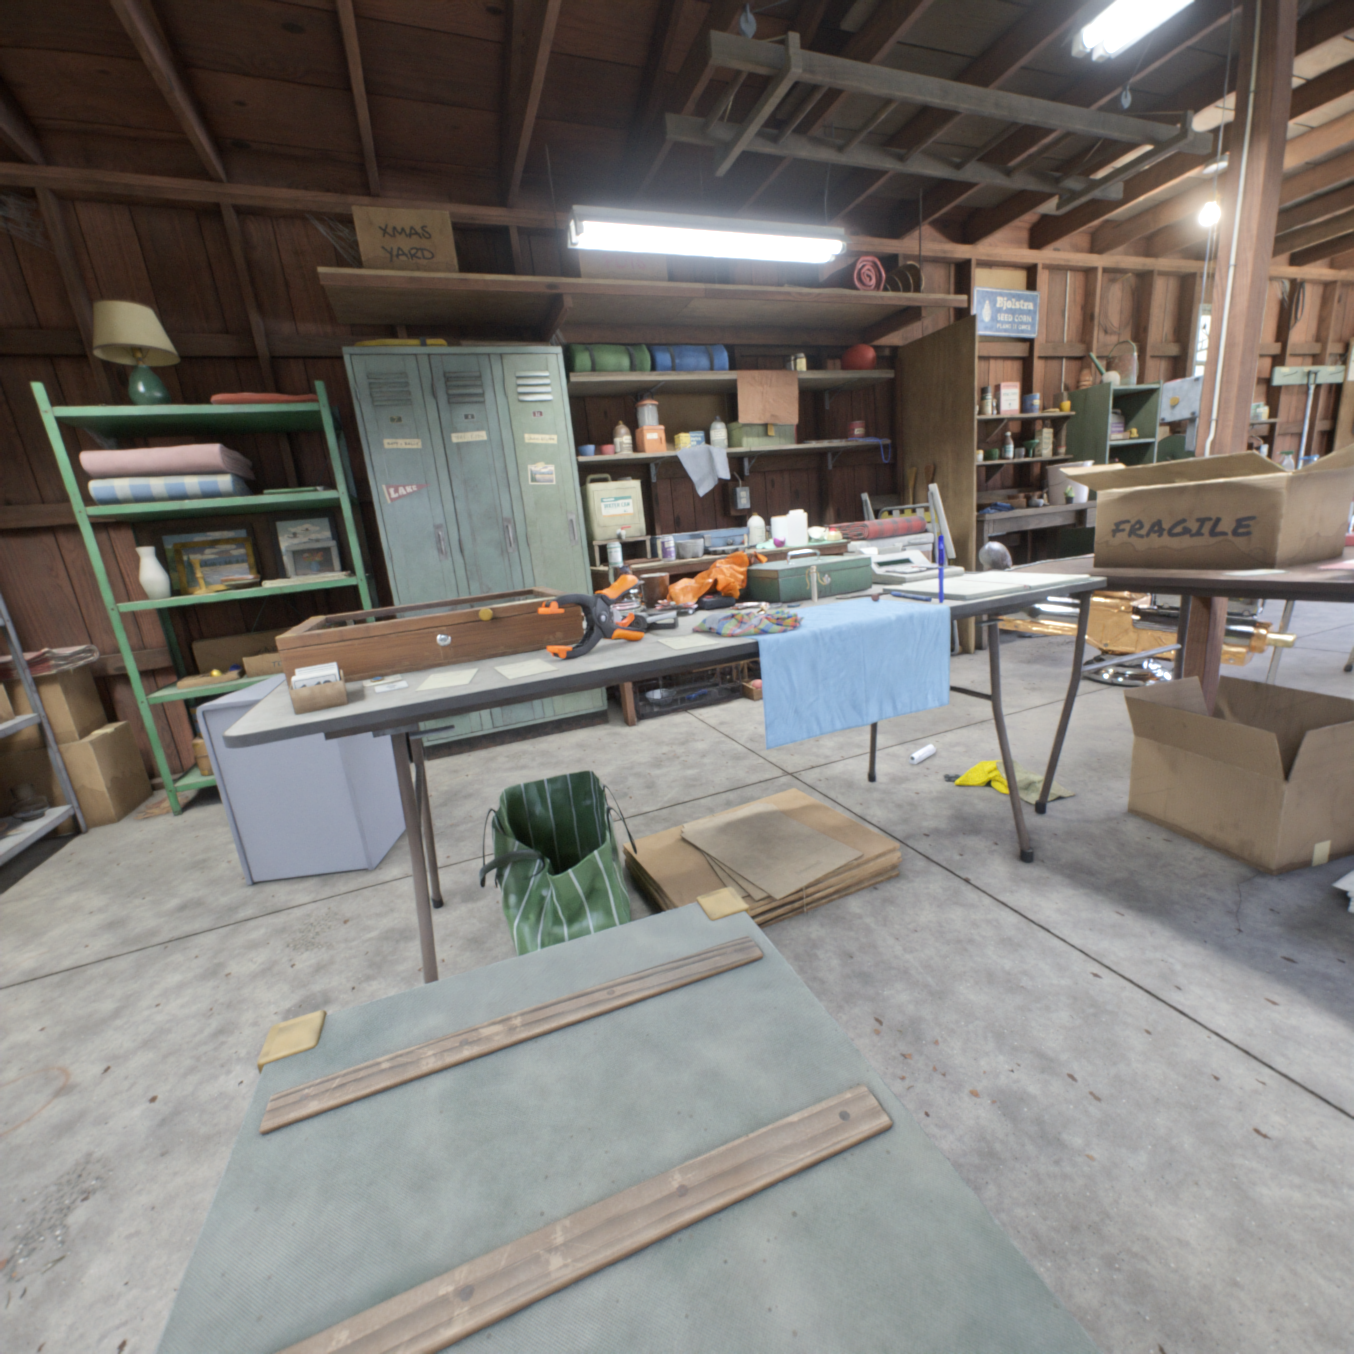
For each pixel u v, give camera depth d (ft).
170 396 8.129
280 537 9.355
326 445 9.714
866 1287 1.169
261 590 8.238
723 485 12.248
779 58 6.052
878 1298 1.151
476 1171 1.457
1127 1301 2.409
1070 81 8.956
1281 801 4.647
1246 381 5.954
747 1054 1.697
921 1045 3.596
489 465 8.985
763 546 10.846
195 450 7.795
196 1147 3.458
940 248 12.813
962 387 11.560
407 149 9.110
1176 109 9.526
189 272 8.730
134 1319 2.698
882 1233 1.250
